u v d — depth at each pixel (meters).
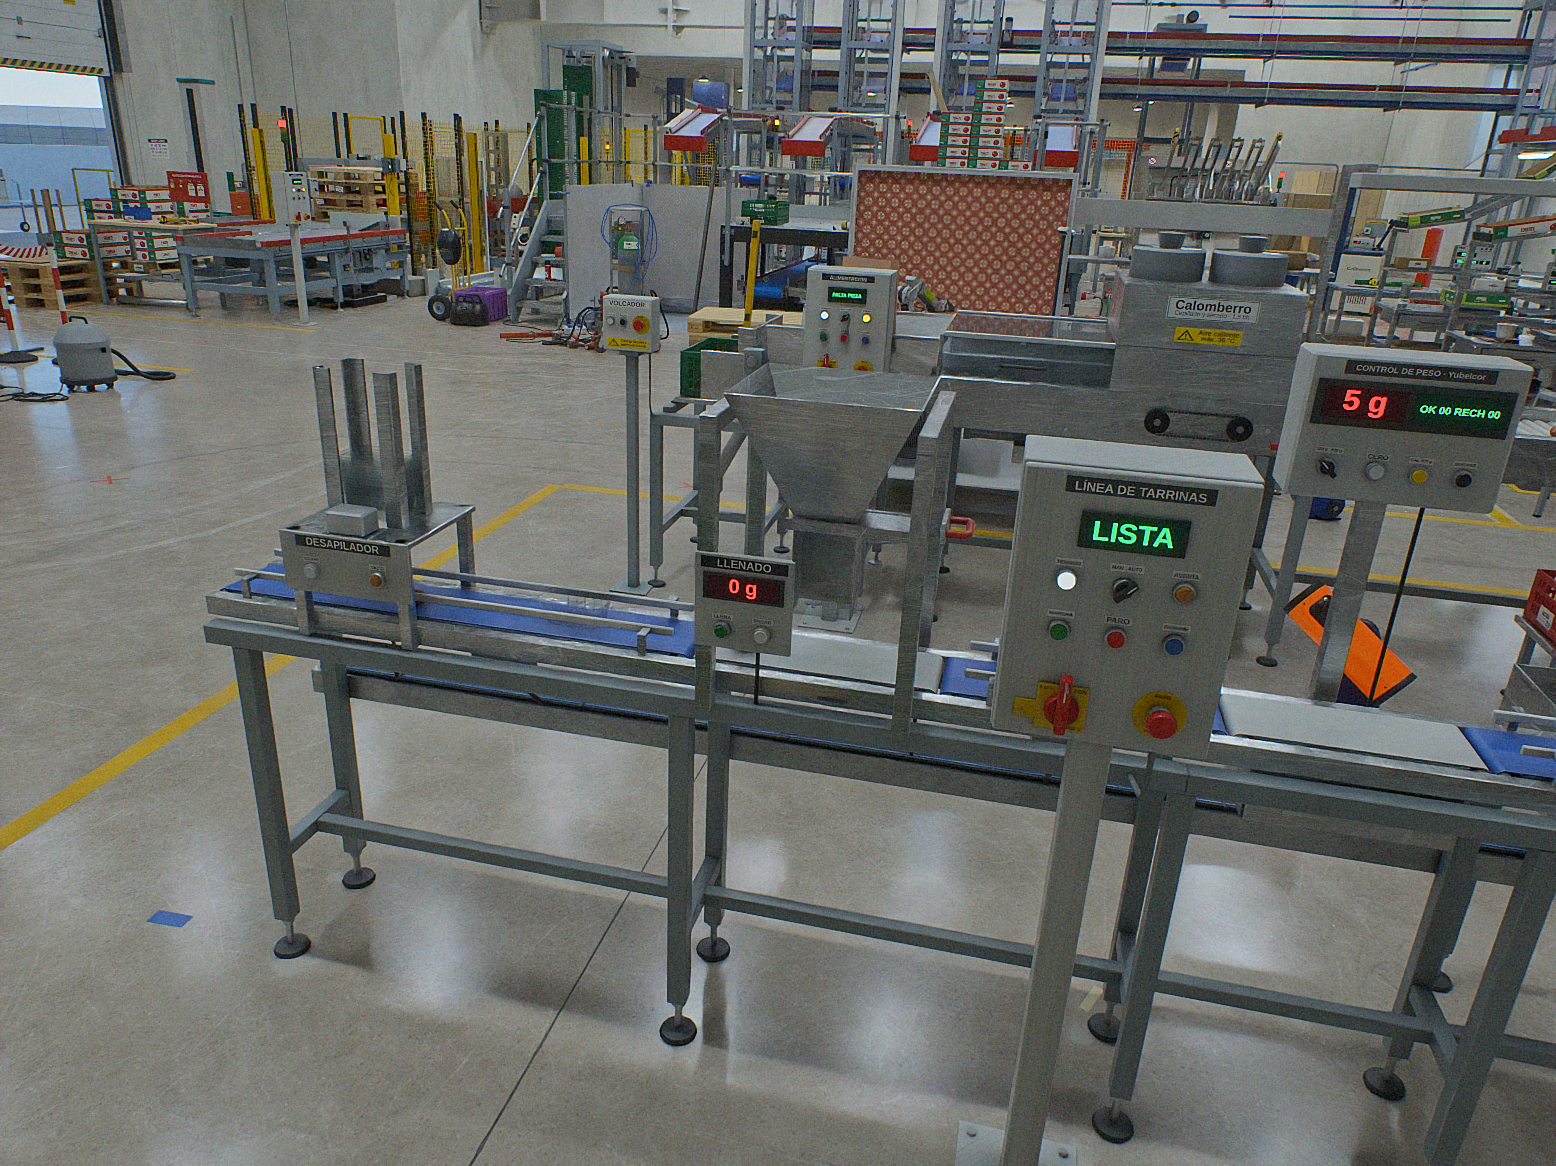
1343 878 2.855
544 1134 2.013
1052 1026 1.777
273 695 3.552
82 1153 1.937
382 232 12.061
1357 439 1.766
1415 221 8.520
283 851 2.340
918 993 2.395
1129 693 1.484
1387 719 1.873
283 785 3.062
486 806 3.005
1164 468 1.400
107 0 16.322
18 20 15.013
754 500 2.111
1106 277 11.996
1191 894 2.765
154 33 17.384
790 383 1.991
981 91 10.616
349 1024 2.244
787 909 2.226
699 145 13.254
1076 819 1.635
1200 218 5.886
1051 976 1.743
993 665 2.012
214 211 14.516
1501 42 16.383
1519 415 1.699
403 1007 2.295
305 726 3.373
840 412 1.704
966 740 1.847
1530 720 1.815
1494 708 3.826
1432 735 1.825
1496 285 7.127
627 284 9.656
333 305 11.657
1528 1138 2.096
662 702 1.963
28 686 3.542
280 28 19.178
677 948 2.157
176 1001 2.284
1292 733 1.811
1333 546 5.456
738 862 2.813
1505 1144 2.080
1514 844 1.684
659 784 3.146
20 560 4.565
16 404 7.113
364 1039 2.209
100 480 5.647
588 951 2.478
